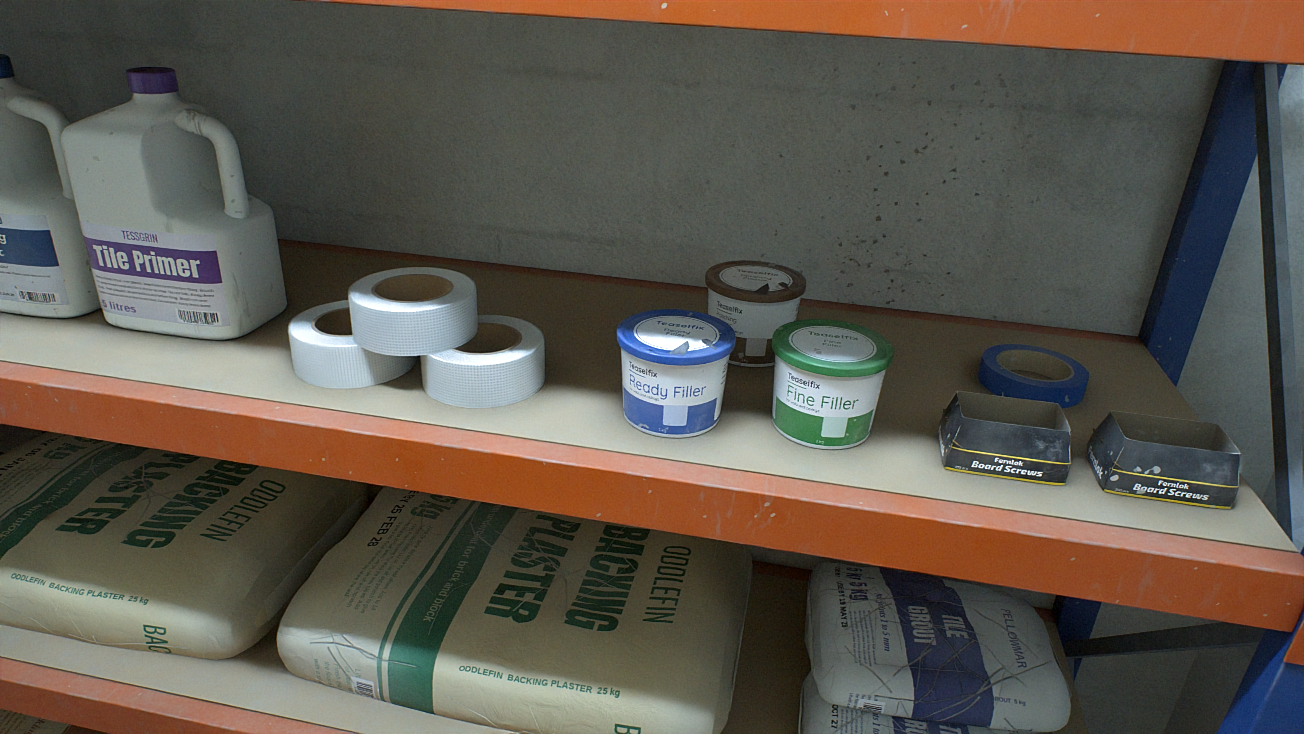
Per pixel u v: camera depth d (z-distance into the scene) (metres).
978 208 1.105
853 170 1.116
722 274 0.997
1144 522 0.746
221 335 0.982
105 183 0.922
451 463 0.818
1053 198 1.081
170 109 0.921
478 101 1.179
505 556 1.169
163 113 0.913
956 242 1.128
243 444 0.861
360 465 0.842
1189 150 1.028
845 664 1.035
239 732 1.060
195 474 1.306
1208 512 0.764
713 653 1.037
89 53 1.267
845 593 1.126
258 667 1.150
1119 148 1.042
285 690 1.118
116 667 1.140
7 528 1.183
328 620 1.065
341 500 1.322
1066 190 1.074
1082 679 1.375
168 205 0.937
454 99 1.184
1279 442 0.805
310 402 0.870
